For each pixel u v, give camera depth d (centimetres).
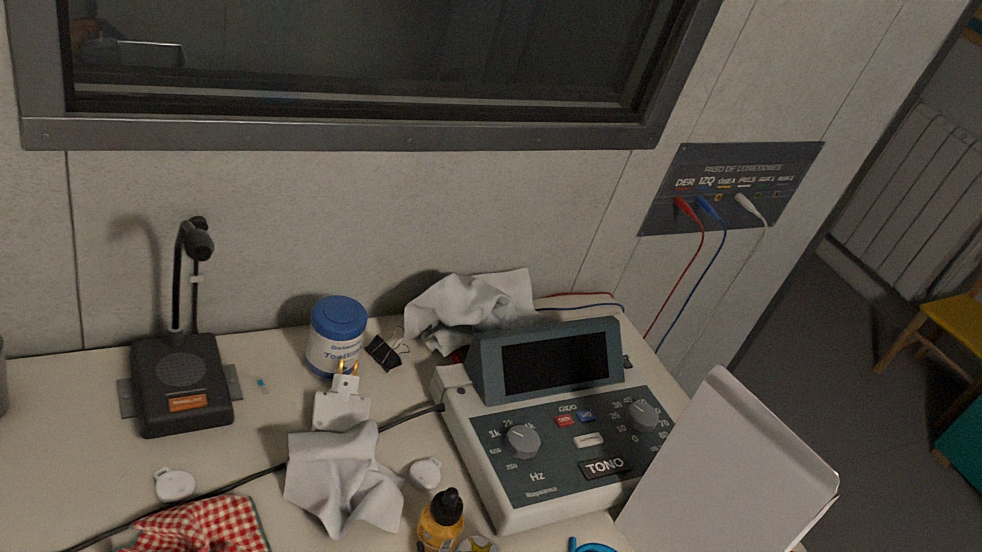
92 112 80.3
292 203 96.8
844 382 257.9
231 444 91.9
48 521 79.7
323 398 97.5
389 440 98.2
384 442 97.7
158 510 82.9
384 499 86.8
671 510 88.9
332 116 92.0
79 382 93.2
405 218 106.3
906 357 278.8
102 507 82.2
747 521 80.5
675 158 121.1
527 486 91.7
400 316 116.3
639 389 109.9
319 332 97.8
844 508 214.1
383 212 103.9
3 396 85.7
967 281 269.4
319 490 86.4
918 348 285.3
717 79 114.0
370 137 94.1
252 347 104.2
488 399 99.7
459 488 95.4
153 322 100.5
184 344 97.2
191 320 102.8
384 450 96.8
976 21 257.9
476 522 92.4
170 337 95.5
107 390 93.4
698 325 159.9
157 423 88.3
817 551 200.0
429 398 105.2
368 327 112.7
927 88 275.9
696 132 119.6
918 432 247.9
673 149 120.0
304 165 93.8
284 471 91.0
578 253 127.5
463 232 112.9
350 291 111.4
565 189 115.8
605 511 98.6
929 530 216.1
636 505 93.4
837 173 143.2
